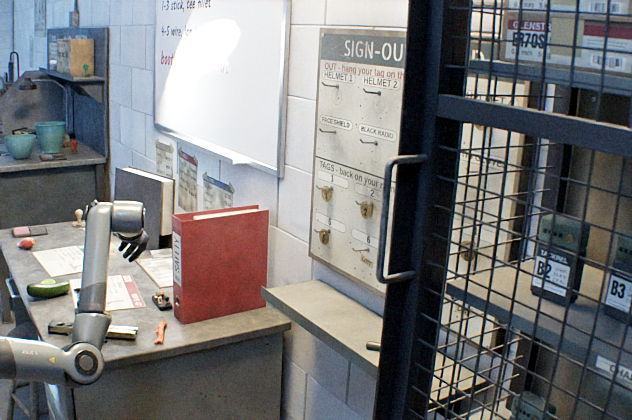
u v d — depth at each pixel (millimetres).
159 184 2369
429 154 863
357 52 1490
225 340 1809
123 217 1392
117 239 2567
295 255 1893
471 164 1230
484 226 1219
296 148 1824
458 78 859
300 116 1787
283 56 1796
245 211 1942
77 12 3829
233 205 2207
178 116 2518
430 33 832
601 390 1037
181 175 2577
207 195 2377
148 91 2827
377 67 1435
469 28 783
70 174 3432
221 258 1874
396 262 916
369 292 1608
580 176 1042
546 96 994
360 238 1563
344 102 1556
